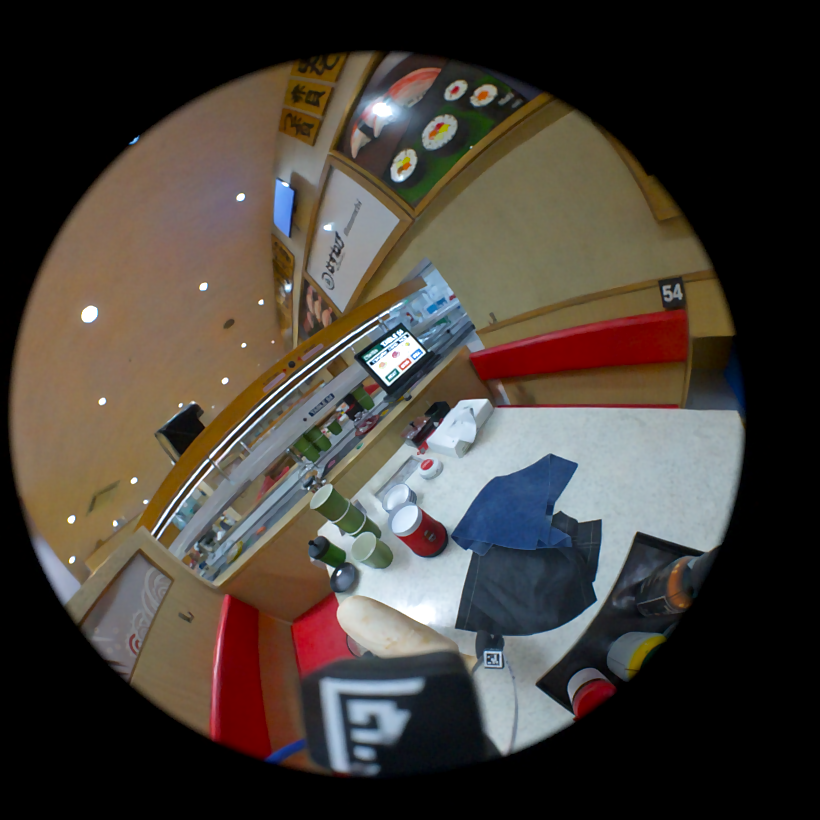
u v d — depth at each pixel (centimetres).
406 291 89.3
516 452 38.0
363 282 105.6
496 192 27.6
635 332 20.7
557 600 10.3
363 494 66.5
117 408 96.0
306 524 62.1
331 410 373.5
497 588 18.8
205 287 120.4
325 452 93.4
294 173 52.4
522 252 40.0
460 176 29.0
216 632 24.7
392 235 66.4
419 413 80.6
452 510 38.4
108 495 111.0
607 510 14.1
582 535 14.9
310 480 53.3
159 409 189.4
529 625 10.6
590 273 26.1
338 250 97.0
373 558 33.1
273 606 53.9
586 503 18.1
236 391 466.9
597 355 37.7
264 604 52.3
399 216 55.7
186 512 458.7
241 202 65.0
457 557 28.4
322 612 53.9
